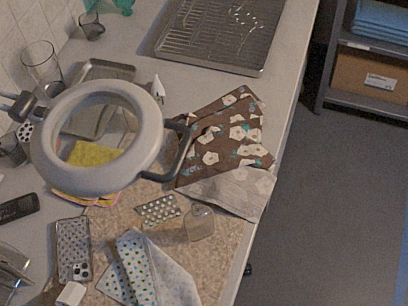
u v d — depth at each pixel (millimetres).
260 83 1109
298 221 1857
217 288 835
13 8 974
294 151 2046
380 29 1644
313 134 2091
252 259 1780
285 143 1919
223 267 857
